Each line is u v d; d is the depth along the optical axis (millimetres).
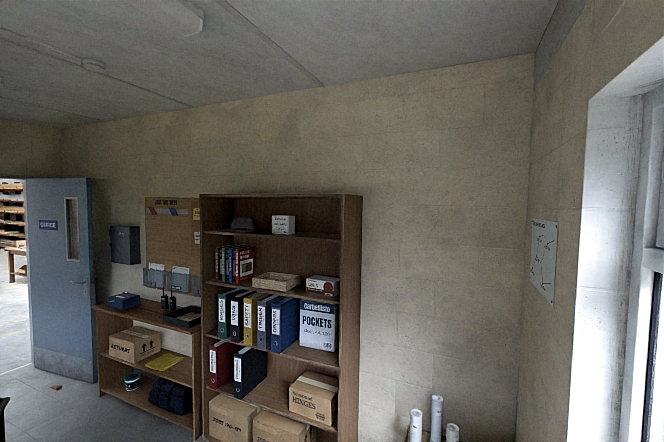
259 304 1918
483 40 1421
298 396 1878
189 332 2149
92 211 3141
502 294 1634
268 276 2141
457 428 1551
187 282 2578
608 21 715
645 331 755
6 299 5314
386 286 1896
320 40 1441
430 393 1817
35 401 2641
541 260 1227
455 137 1691
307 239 1765
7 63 1734
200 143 2477
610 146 803
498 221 1625
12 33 1399
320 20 1284
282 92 2126
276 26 1332
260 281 1955
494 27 1316
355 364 1917
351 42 1455
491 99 1610
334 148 1994
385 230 1881
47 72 1849
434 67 1706
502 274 1629
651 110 735
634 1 602
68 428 2334
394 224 1856
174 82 1975
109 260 3063
